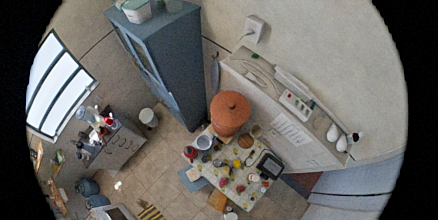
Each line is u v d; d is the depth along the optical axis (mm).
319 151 889
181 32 765
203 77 1384
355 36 287
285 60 623
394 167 585
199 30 869
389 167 679
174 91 1152
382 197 556
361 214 773
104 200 1648
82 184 1523
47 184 814
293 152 1198
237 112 993
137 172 2044
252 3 500
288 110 612
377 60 259
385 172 711
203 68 1267
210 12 702
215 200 1565
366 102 396
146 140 2201
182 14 659
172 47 801
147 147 2204
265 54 688
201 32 903
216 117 991
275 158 1376
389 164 706
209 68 1210
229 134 1169
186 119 1750
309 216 1662
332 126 559
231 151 1476
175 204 1900
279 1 414
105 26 903
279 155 1472
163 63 837
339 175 1588
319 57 472
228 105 975
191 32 828
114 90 1505
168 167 2107
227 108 998
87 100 1216
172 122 2372
